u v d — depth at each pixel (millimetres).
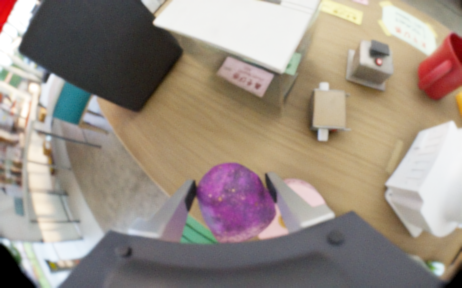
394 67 203
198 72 300
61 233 625
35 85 3468
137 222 53
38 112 2608
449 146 79
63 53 132
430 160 92
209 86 282
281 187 96
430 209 63
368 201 148
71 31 131
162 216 66
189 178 228
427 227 57
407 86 185
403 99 181
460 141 71
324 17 275
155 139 271
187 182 117
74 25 131
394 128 173
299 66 252
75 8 121
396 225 113
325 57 245
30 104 632
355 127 194
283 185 98
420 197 78
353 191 162
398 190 119
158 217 64
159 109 293
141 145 274
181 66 318
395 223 115
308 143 206
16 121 862
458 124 117
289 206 71
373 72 182
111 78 216
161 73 300
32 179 801
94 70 185
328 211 55
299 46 265
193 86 291
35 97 688
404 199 106
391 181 140
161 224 55
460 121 116
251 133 232
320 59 246
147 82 282
